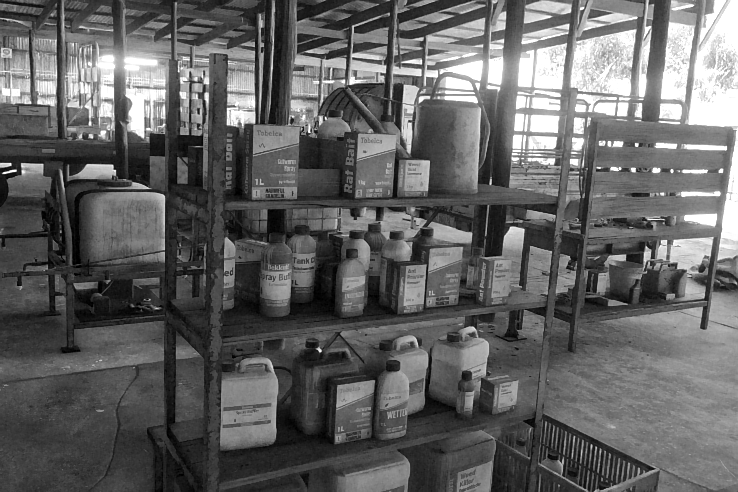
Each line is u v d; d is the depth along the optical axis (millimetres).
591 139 4788
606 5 12344
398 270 2075
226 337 1804
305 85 27340
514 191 2417
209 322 1763
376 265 2274
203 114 11044
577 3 11674
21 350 4441
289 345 4806
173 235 2099
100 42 16837
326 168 2145
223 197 1721
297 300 2155
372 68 20698
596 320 5110
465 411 2343
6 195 9328
